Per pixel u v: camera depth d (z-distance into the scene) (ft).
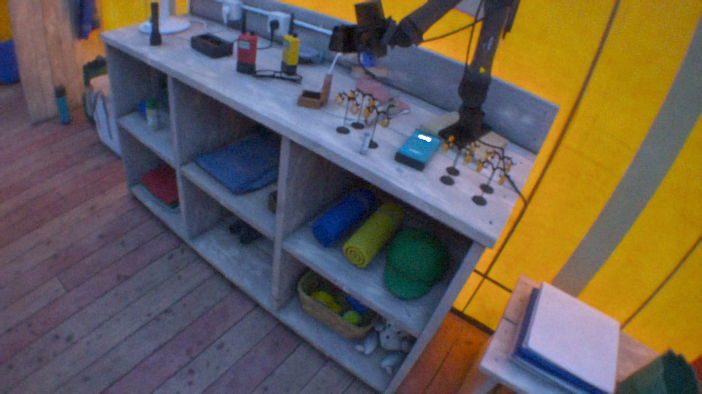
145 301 4.545
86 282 4.539
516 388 2.867
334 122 3.050
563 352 2.835
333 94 3.472
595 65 2.844
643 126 2.781
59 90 6.811
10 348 3.479
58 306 4.141
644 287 3.311
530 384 2.866
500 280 4.466
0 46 7.849
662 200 2.898
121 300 4.470
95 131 7.299
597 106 2.991
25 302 4.026
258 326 4.605
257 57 3.969
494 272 4.471
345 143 2.825
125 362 3.836
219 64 3.689
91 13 6.727
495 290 4.583
